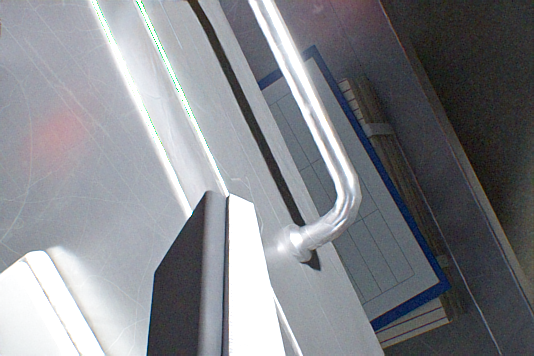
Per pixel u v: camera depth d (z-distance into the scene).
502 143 1.356
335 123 1.093
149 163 0.555
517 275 1.109
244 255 0.110
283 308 0.582
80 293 0.569
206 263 0.107
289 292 0.596
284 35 0.622
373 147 1.086
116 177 0.561
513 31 1.347
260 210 0.610
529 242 1.348
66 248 0.571
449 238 1.123
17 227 0.581
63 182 0.571
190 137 0.581
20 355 0.556
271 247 0.602
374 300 1.085
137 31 0.585
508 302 1.106
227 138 0.616
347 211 0.612
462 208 1.118
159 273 0.119
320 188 1.100
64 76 0.569
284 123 1.110
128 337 0.561
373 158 1.083
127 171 0.559
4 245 0.583
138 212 0.557
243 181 0.609
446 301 1.087
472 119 1.367
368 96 1.127
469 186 1.116
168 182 0.551
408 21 1.389
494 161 1.359
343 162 0.612
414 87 1.131
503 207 1.357
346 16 1.152
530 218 1.347
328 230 0.615
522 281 1.114
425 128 1.128
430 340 1.133
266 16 0.623
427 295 1.069
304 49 1.168
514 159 1.351
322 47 1.161
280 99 1.111
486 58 1.359
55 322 0.552
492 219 1.124
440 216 1.126
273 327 0.104
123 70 0.559
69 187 0.570
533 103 1.342
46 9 0.571
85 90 0.565
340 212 0.612
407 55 1.134
